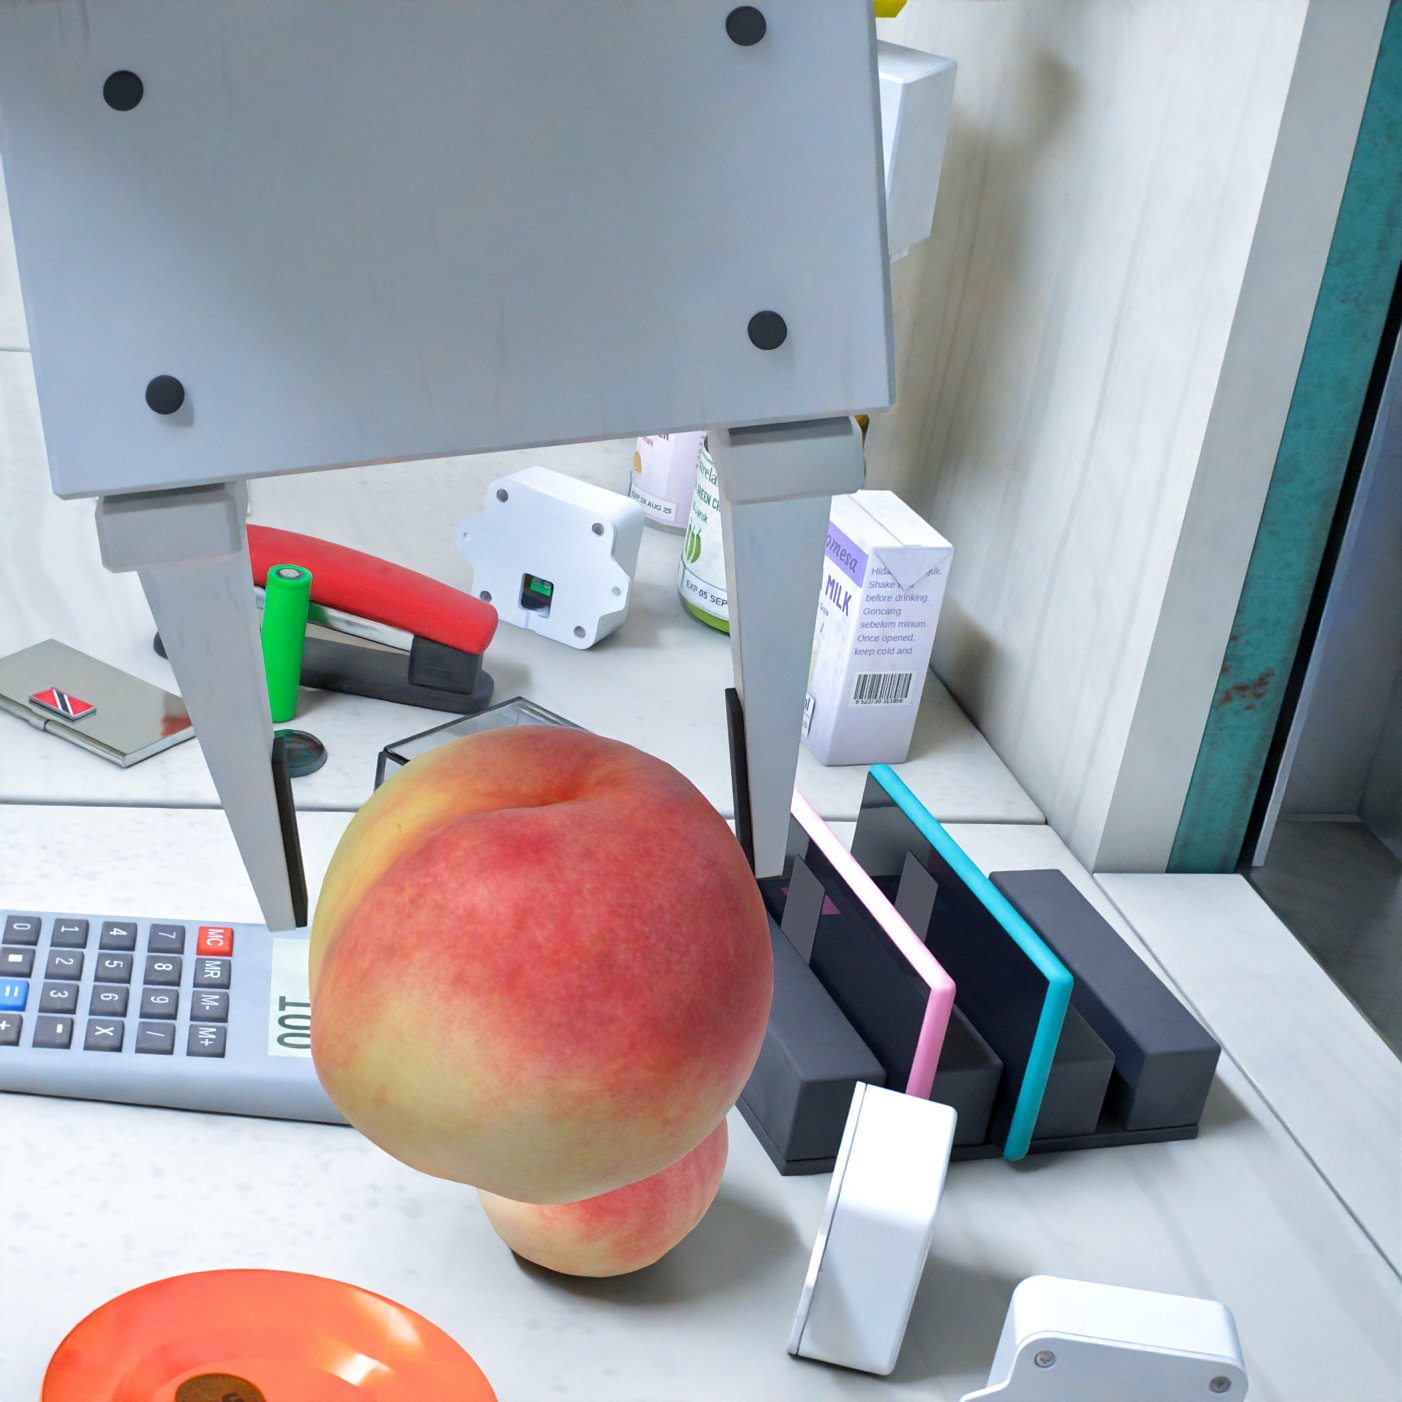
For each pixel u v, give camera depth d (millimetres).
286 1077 915
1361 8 1040
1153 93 1154
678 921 452
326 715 1197
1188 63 1124
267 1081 914
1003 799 1236
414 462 1483
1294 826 1263
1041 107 1257
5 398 1470
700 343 434
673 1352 847
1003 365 1291
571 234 425
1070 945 1040
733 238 428
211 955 975
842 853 984
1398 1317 925
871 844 1052
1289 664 1171
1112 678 1180
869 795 1053
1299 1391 879
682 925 452
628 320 431
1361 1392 883
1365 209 1081
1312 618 1173
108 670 1186
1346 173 1072
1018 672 1268
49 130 410
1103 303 1195
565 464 1518
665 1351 847
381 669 1229
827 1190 941
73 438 429
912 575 1205
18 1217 849
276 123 413
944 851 1002
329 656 1232
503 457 1512
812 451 455
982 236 1316
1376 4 1041
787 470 455
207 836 1085
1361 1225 975
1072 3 1228
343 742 1177
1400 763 1248
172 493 449
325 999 457
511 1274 869
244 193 417
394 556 1365
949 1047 960
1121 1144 995
